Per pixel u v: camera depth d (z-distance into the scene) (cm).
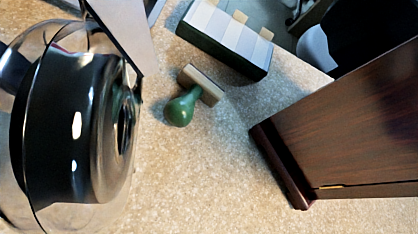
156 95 22.2
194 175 20.8
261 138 24.1
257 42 27.9
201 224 19.4
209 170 21.6
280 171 23.6
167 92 22.8
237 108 25.9
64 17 21.2
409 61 13.2
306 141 21.1
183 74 22.2
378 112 15.4
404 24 52.2
